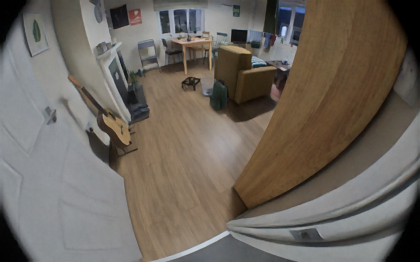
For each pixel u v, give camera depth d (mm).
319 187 217
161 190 1073
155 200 1002
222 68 1769
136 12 1890
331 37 145
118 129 1179
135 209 921
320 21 145
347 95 168
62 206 260
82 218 350
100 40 1003
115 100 1353
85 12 503
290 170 422
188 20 2729
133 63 2781
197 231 835
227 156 1332
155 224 851
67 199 315
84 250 223
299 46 234
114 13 1619
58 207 232
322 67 204
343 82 167
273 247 209
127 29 2086
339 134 214
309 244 106
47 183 226
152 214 910
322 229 91
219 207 978
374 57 69
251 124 1654
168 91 2239
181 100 2027
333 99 208
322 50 183
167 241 759
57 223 178
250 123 1666
